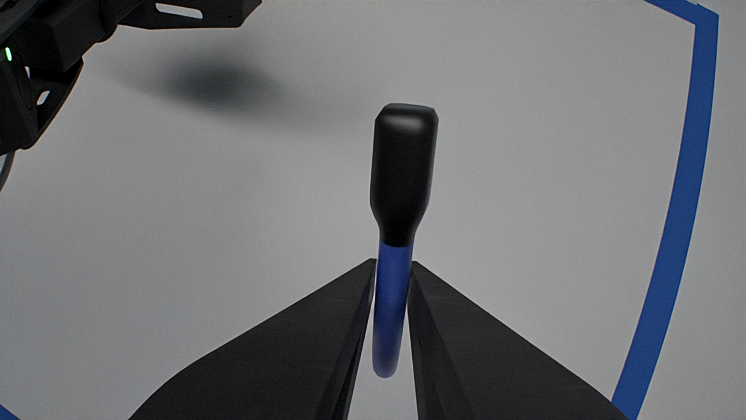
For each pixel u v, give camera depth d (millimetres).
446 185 349
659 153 348
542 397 58
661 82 362
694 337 314
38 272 345
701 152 347
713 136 350
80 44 201
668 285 324
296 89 371
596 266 330
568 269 331
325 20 385
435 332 79
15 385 323
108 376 324
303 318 77
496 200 345
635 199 340
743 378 303
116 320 334
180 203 353
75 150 369
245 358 63
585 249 334
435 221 343
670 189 341
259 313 332
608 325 320
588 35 374
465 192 347
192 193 355
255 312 333
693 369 308
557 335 321
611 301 324
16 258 349
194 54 383
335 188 351
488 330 76
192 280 340
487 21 379
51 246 350
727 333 312
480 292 330
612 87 362
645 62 367
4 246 352
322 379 61
